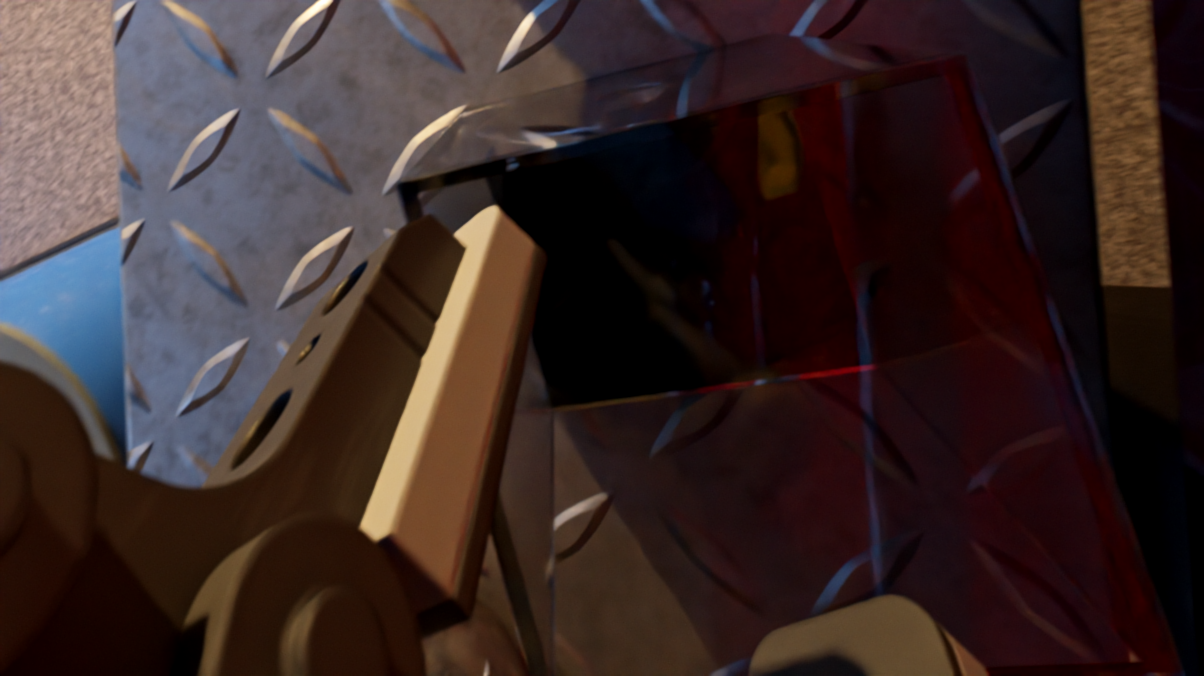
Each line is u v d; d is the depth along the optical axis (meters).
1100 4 0.565
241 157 0.193
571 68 0.171
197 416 0.195
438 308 0.061
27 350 0.471
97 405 0.464
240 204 0.193
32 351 0.470
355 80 0.185
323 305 0.068
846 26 0.155
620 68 0.168
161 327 0.198
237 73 0.193
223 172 0.194
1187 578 0.130
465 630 0.153
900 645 0.067
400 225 0.181
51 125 0.820
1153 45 0.132
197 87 0.197
